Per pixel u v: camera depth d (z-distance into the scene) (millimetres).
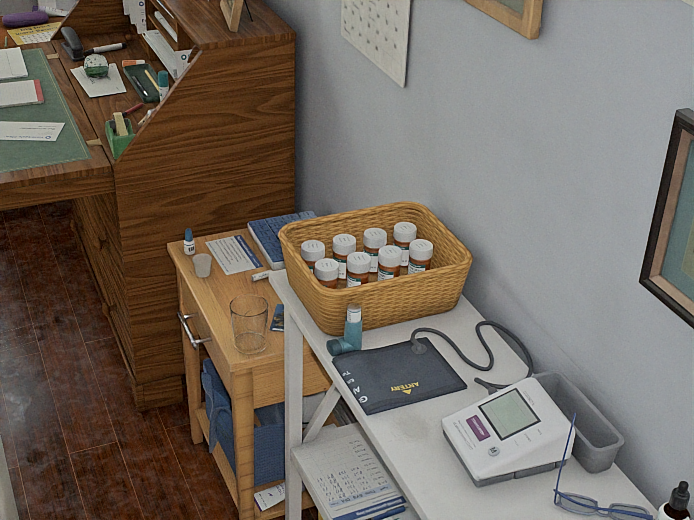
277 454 2308
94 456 2571
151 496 2461
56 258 3342
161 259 2499
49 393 2770
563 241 1494
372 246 1786
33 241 3427
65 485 2482
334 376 1592
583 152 1403
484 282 1750
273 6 2498
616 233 1368
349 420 2537
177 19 2385
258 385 2037
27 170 2302
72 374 2842
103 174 2337
